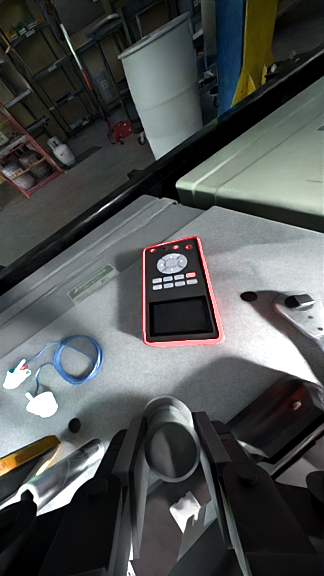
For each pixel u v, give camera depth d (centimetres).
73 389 23.6
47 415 21.0
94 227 46.1
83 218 43.7
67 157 255.1
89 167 234.9
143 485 5.8
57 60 285.4
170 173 46.7
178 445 5.9
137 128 192.4
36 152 239.1
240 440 13.8
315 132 33.8
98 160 237.0
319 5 254.7
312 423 11.8
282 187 29.7
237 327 20.5
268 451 11.5
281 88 46.2
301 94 42.3
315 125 34.8
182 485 14.1
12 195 295.2
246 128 49.3
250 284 22.5
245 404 16.8
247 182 33.3
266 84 46.1
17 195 284.7
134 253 34.2
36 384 26.0
